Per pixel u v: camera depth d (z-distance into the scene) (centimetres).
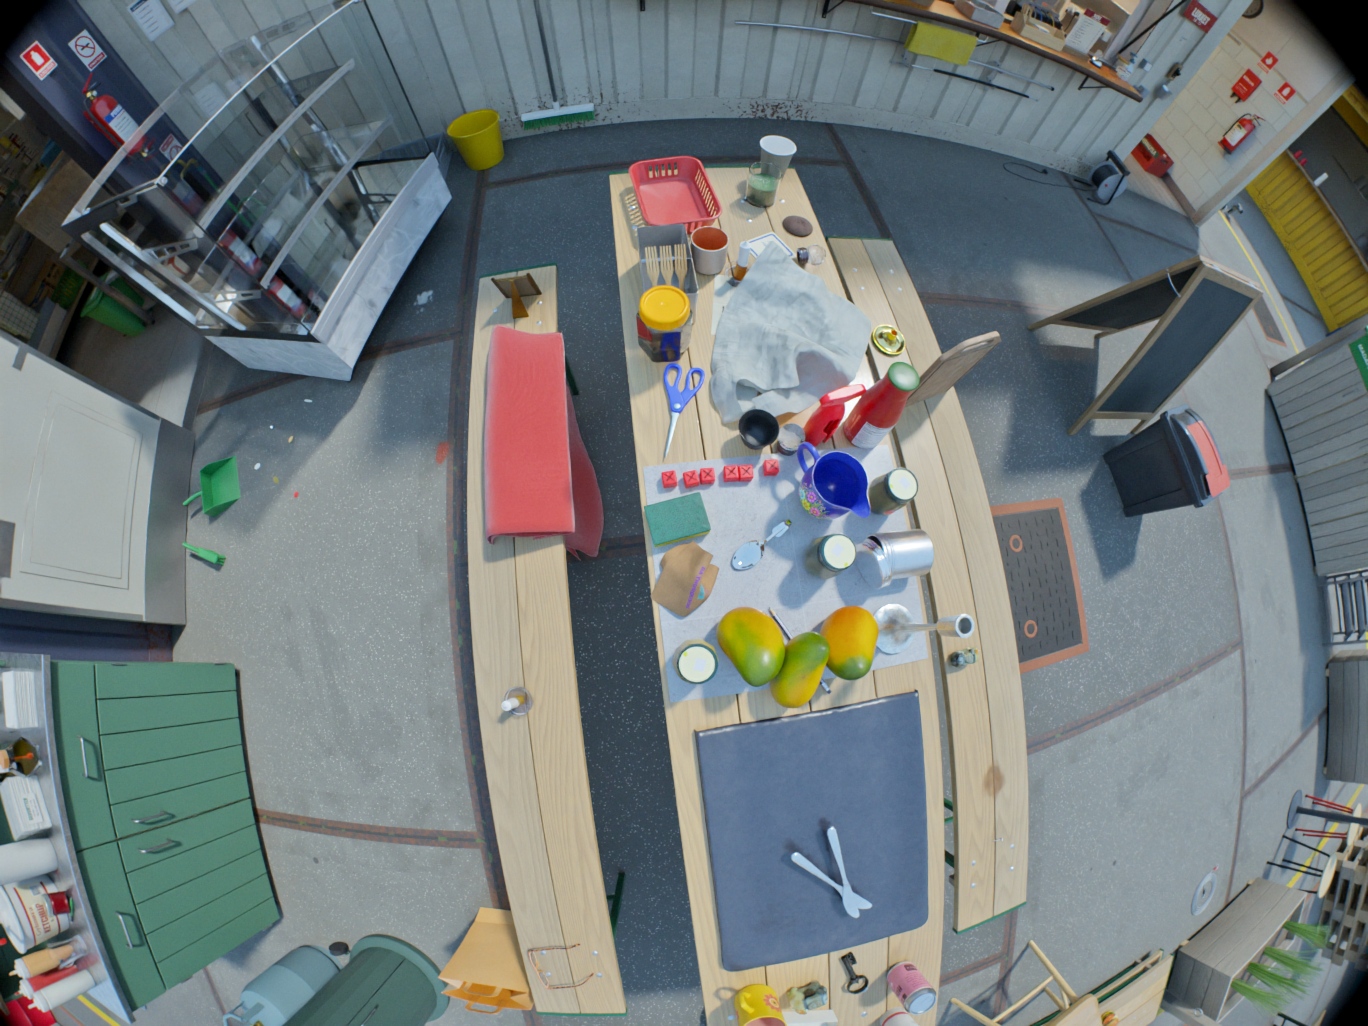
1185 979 97.0
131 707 89.7
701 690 77.1
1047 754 144.0
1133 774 139.9
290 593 155.5
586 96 188.1
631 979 128.1
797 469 84.9
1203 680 147.2
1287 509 167.3
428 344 176.9
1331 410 130.2
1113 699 147.5
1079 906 127.8
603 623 155.1
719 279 93.7
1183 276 98.2
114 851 64.9
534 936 92.3
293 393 173.4
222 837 111.4
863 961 65.9
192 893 87.2
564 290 181.6
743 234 96.8
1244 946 80.2
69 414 93.3
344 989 93.6
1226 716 142.3
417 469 165.6
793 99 197.7
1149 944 117.5
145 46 63.3
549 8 134.1
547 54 156.3
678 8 141.5
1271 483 170.8
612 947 92.2
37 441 78.7
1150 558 160.1
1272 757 134.1
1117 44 113.3
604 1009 87.6
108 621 115.6
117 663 87.6
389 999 99.2
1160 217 218.4
